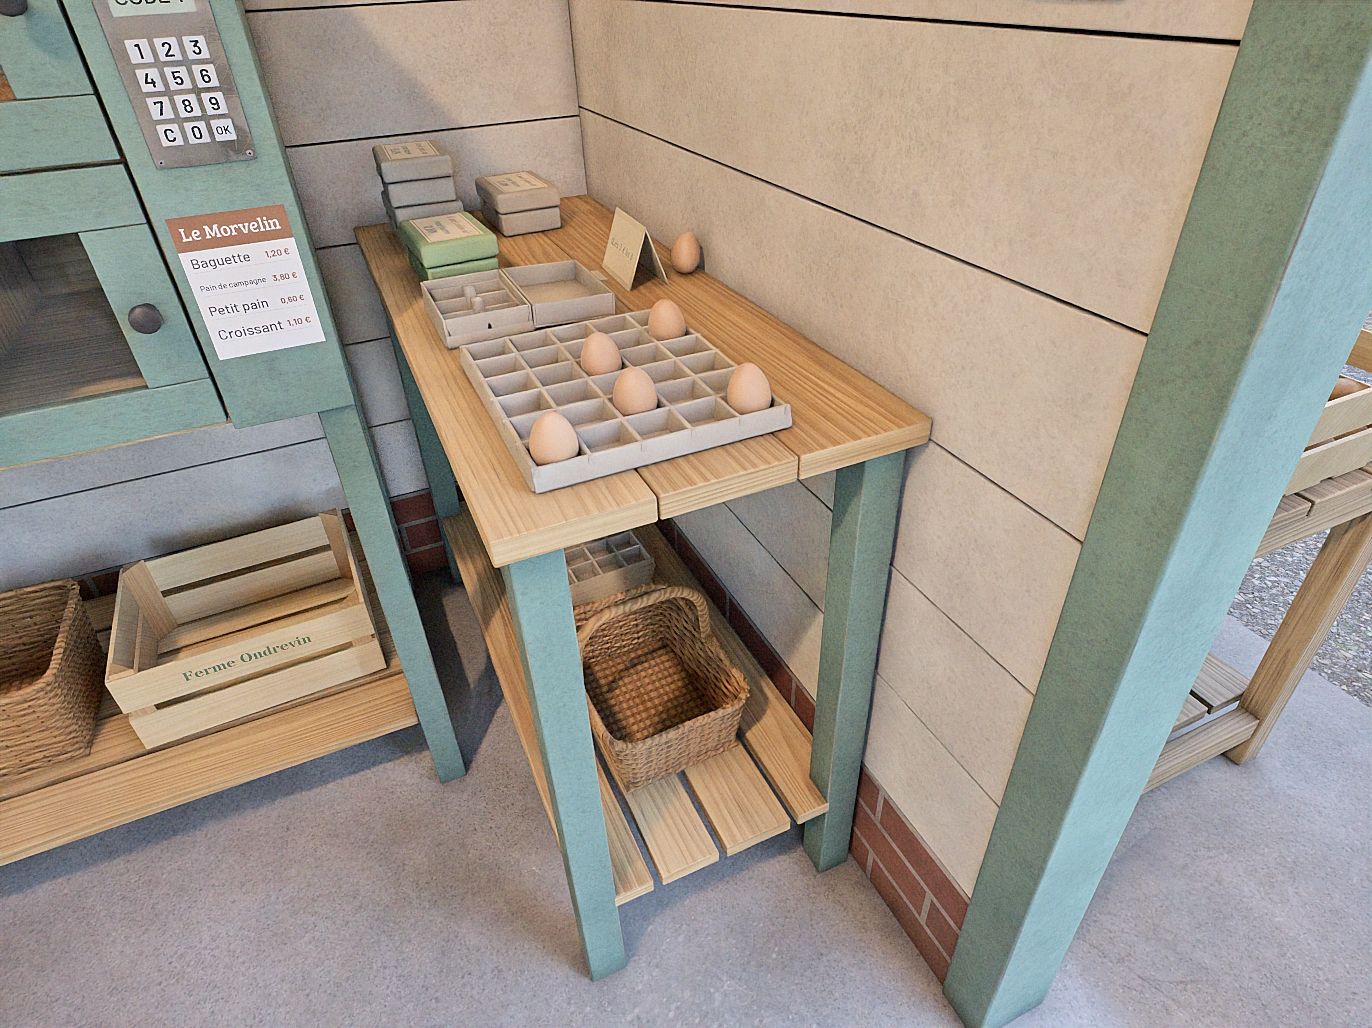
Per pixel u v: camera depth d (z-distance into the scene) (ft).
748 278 3.449
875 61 2.372
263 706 4.210
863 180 2.569
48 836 3.671
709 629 4.026
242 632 4.762
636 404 2.464
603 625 4.334
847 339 2.886
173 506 5.044
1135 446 1.879
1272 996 3.463
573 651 2.499
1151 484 1.866
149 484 4.917
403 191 4.037
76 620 4.206
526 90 4.674
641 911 3.865
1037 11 1.836
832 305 2.916
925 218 2.354
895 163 2.410
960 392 2.413
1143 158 1.700
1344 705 4.742
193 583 5.157
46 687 3.762
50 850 4.243
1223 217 1.560
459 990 3.596
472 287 3.362
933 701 2.997
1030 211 2.003
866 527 2.780
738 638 4.549
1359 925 3.697
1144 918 3.756
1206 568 1.982
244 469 5.110
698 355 2.823
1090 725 2.254
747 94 3.068
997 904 2.927
